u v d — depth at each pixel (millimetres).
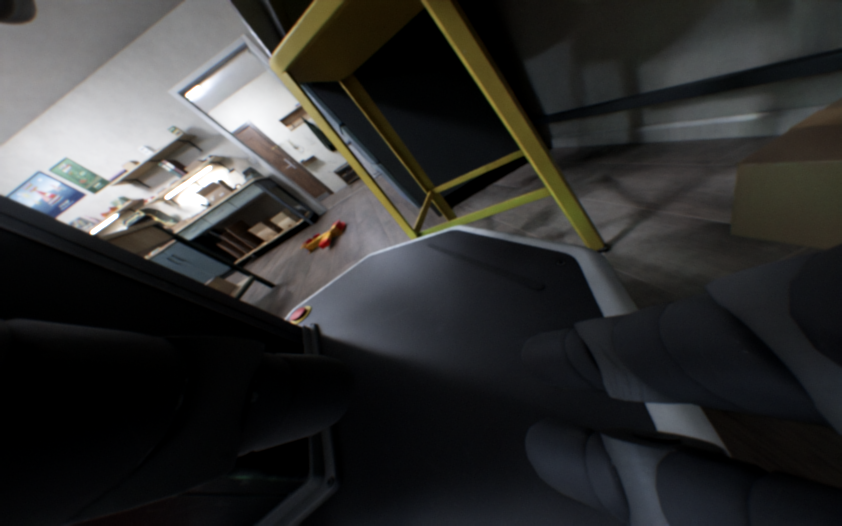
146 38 2292
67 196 2805
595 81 717
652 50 564
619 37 592
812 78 428
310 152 4936
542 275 229
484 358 192
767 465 222
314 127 4625
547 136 1055
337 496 167
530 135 370
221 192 2708
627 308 171
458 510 131
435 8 289
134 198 2960
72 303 166
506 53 881
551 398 149
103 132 2579
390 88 797
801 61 381
